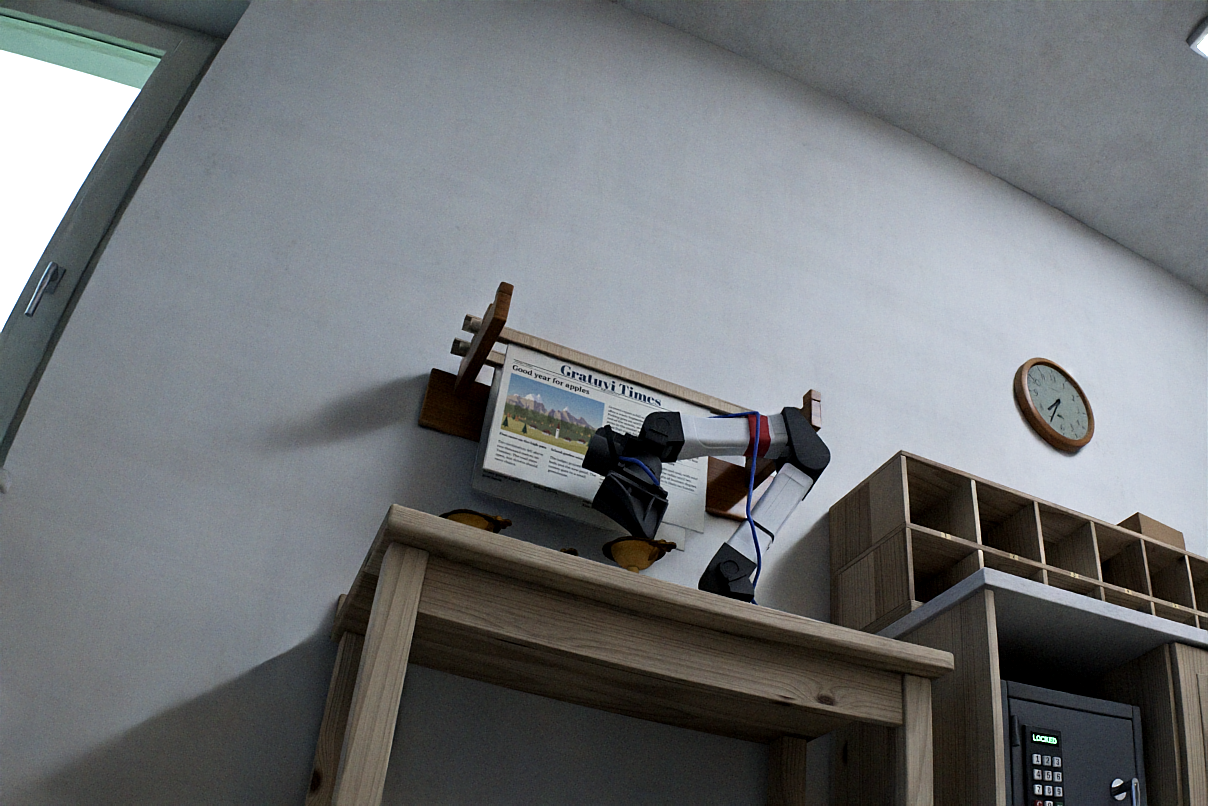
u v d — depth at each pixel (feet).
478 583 4.135
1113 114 9.401
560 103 8.101
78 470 5.010
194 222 6.140
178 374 5.556
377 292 6.410
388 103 7.361
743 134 8.837
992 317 8.880
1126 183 10.092
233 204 6.332
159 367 5.528
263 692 4.820
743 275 7.820
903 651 4.575
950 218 9.474
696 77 9.047
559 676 5.097
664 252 7.614
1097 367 9.209
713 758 5.574
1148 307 10.323
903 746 4.477
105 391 5.311
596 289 7.146
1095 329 9.558
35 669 4.368
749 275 7.847
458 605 4.048
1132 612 5.331
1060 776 4.766
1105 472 8.395
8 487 4.743
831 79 9.645
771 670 4.440
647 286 7.354
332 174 6.787
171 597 4.880
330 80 7.267
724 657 4.387
